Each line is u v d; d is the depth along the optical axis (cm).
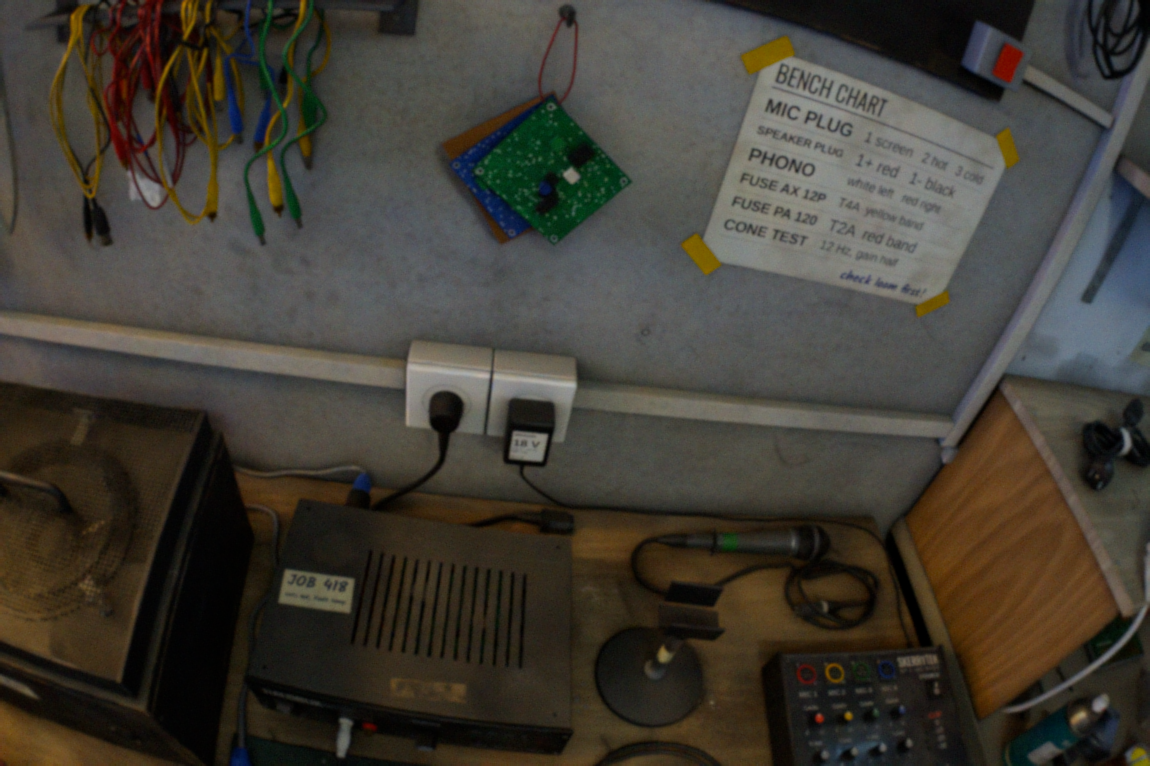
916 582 86.0
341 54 47.0
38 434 49.7
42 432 50.1
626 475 81.7
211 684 50.3
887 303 66.9
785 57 49.5
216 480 56.0
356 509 67.0
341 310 63.2
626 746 60.2
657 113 52.7
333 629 55.6
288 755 50.9
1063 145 54.3
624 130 53.5
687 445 78.9
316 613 56.4
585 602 73.5
